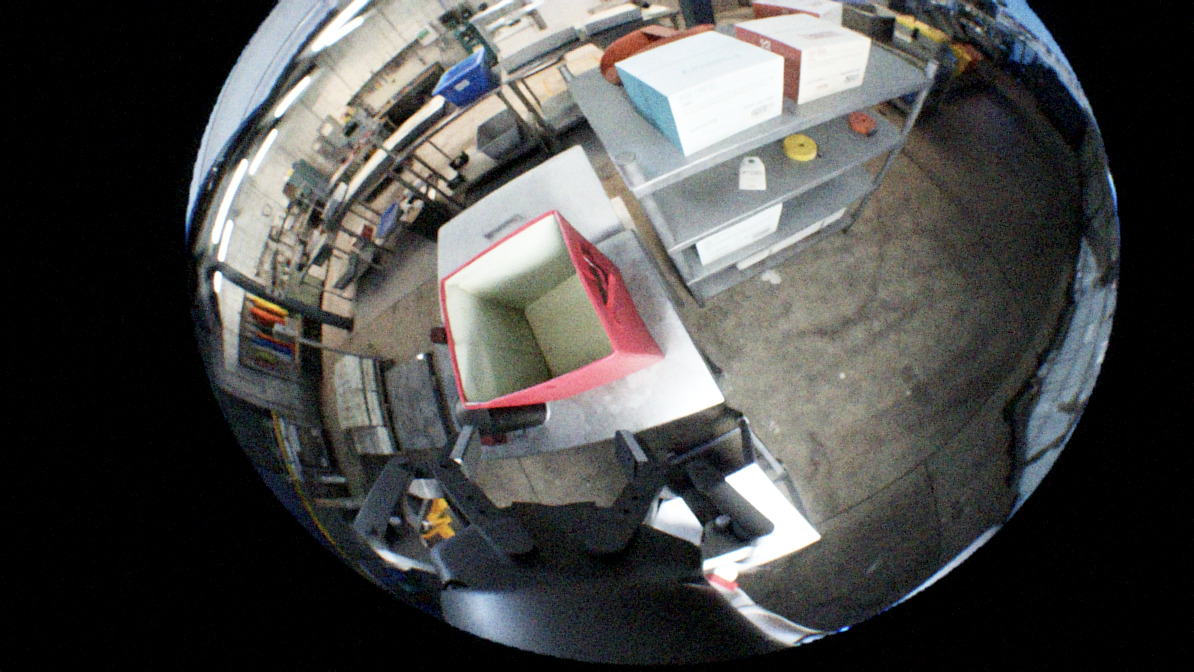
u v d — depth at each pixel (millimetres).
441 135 3455
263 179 1848
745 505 69
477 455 102
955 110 1513
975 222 1143
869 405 993
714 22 1260
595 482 1133
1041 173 919
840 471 872
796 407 1107
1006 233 1008
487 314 534
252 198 1550
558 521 58
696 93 371
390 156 1605
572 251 400
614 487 1102
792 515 406
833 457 925
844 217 1271
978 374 793
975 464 488
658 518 483
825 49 364
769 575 589
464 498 53
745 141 469
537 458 1251
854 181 1005
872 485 760
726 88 381
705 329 1397
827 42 362
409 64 3290
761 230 951
